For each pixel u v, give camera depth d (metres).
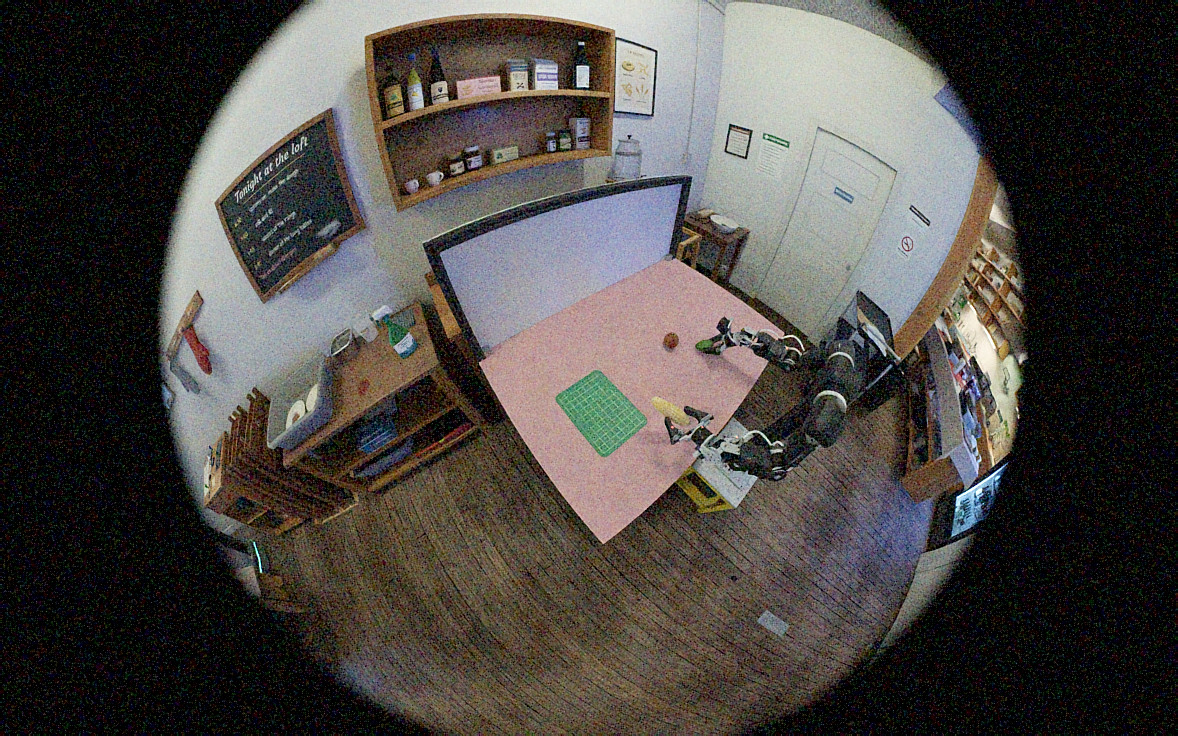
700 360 1.037
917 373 1.321
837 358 0.466
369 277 0.920
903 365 1.740
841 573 0.549
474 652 0.468
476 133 0.868
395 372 0.868
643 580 0.920
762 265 2.270
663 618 0.725
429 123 0.692
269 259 0.419
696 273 1.484
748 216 2.130
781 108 1.193
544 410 0.884
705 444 0.614
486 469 1.368
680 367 1.014
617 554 1.043
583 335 1.130
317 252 0.624
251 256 0.318
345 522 0.846
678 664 0.449
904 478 0.759
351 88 0.329
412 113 0.500
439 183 0.827
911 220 0.693
